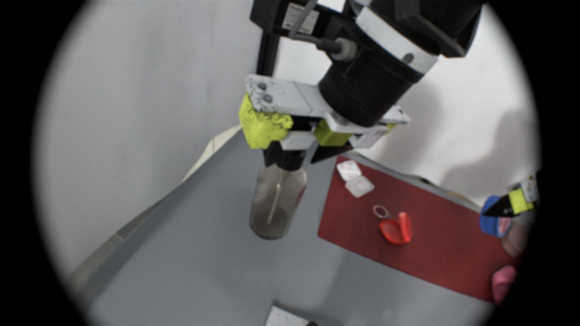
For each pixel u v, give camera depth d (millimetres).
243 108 138
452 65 383
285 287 279
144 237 282
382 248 356
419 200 472
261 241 320
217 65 376
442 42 108
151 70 224
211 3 279
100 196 232
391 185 489
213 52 344
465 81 392
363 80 133
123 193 263
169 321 219
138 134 246
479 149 451
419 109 448
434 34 104
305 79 499
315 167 477
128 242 271
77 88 165
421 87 426
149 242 279
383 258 341
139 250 267
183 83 284
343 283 299
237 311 245
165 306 229
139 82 218
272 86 138
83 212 217
